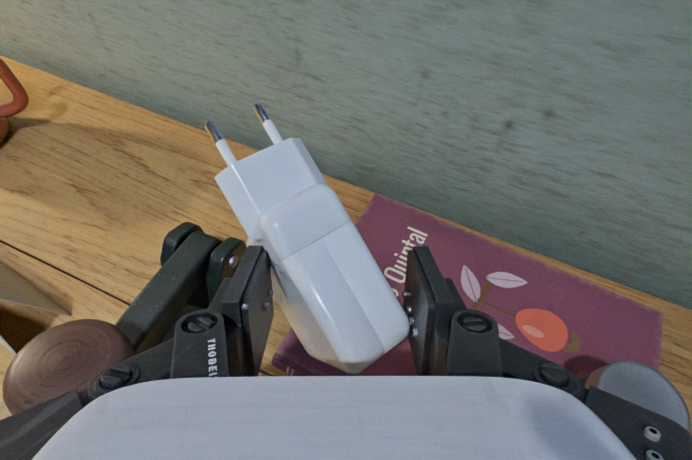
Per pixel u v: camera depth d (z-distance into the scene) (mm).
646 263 284
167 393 72
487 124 252
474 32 212
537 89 221
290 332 245
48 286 272
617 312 259
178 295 216
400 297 260
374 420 66
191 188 323
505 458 59
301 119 320
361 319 130
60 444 62
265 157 138
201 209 312
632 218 260
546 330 251
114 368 93
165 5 288
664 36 179
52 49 393
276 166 139
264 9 255
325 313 127
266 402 70
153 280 217
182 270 223
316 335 142
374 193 326
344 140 318
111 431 64
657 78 193
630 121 213
